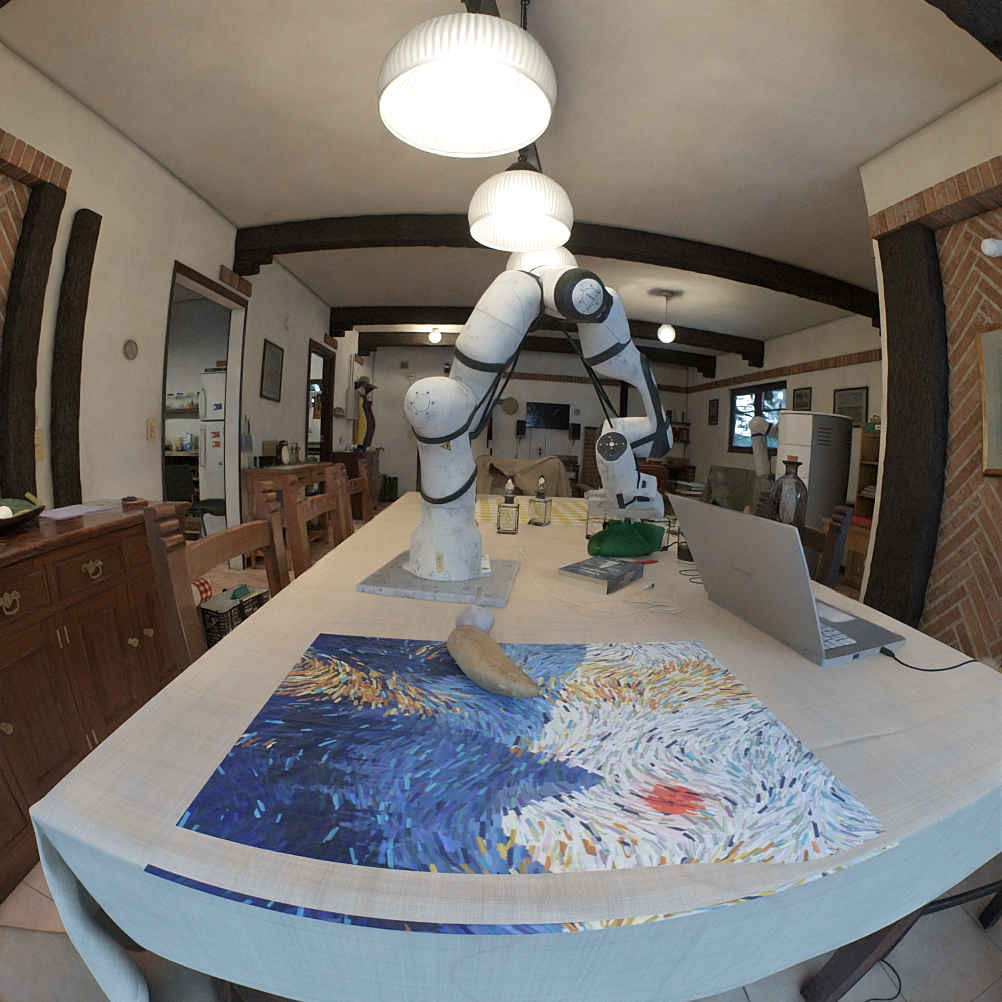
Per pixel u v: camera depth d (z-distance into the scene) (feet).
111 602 3.849
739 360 19.583
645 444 3.440
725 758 1.275
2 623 2.372
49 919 1.606
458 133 2.149
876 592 5.156
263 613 2.324
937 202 3.213
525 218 3.835
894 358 4.705
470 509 3.041
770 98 4.050
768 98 4.064
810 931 0.810
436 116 2.074
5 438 3.729
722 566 2.483
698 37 3.318
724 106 4.532
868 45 2.359
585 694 1.732
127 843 0.739
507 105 2.033
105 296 5.381
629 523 4.099
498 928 0.724
